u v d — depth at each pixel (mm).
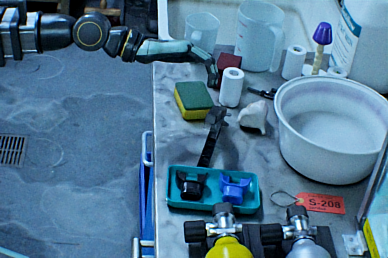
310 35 2190
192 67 1655
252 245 1218
